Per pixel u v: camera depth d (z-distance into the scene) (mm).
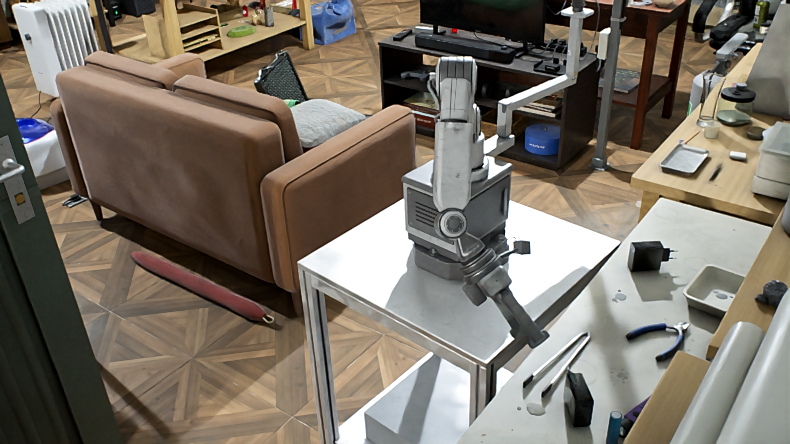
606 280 1525
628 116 4191
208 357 2553
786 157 1716
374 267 1686
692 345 1346
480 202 1578
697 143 2061
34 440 1815
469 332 1479
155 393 2410
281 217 2434
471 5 3726
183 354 2571
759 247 1610
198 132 2497
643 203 1951
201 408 2346
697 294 1469
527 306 1544
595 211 3306
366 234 1808
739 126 2148
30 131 3559
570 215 3284
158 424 2293
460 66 1177
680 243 1633
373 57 5218
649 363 1309
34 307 1713
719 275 1502
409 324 1517
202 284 2824
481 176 1571
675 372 316
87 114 2897
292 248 2506
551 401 1238
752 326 252
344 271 1676
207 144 2494
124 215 3099
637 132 3772
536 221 1834
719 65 2929
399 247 1754
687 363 321
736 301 816
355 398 2361
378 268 1682
